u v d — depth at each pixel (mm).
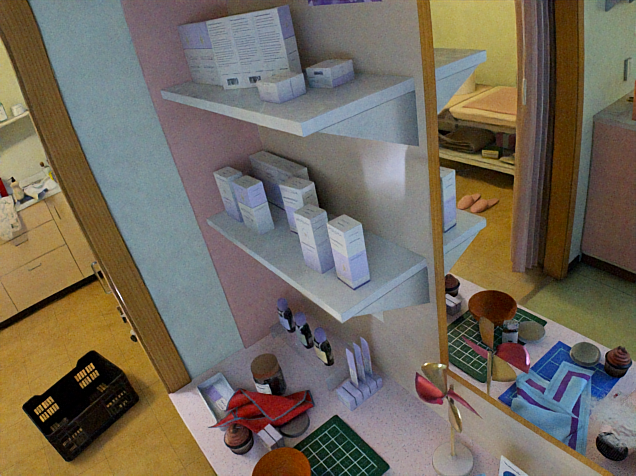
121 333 2831
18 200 2967
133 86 883
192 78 892
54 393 2240
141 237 998
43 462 2031
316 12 707
